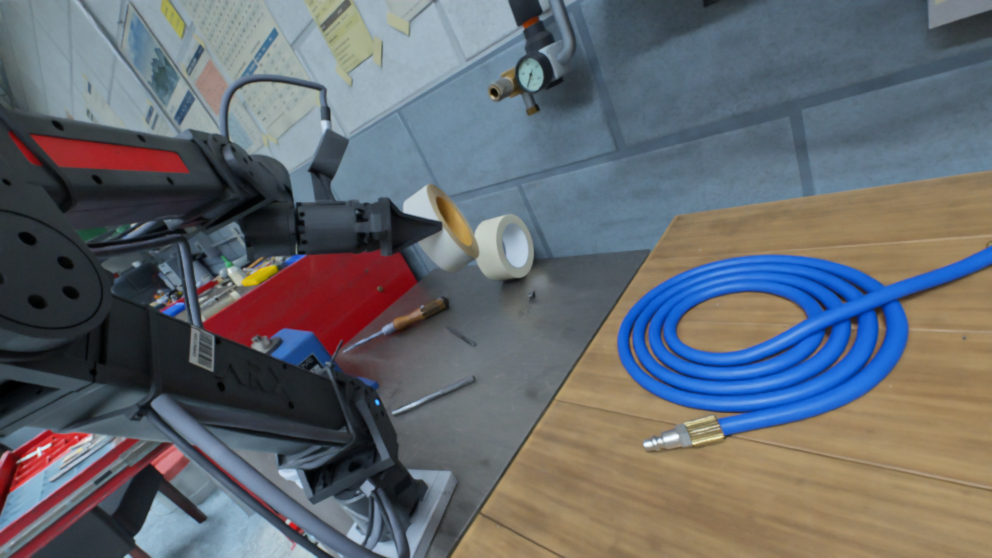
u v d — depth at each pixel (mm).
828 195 466
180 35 1117
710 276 424
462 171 802
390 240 435
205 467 187
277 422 248
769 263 397
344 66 820
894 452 232
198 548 1934
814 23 407
